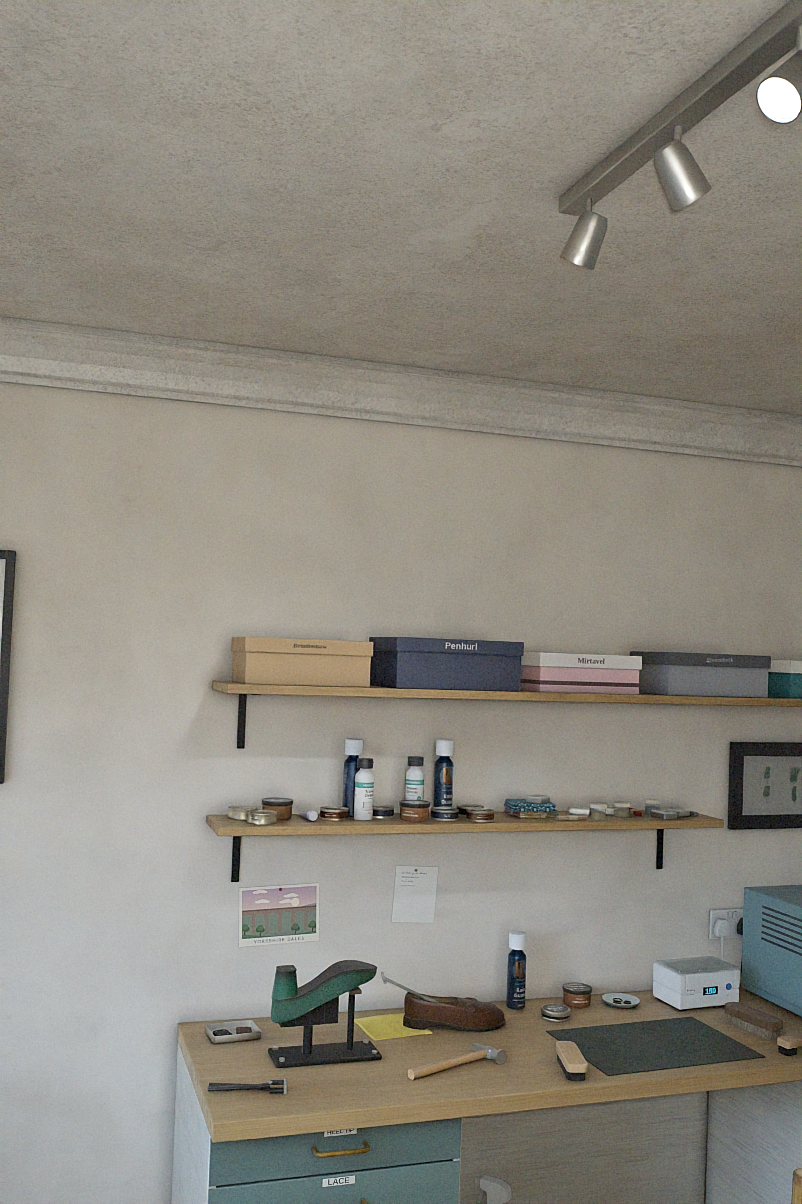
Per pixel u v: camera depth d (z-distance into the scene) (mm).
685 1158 3122
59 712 2640
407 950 2897
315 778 2834
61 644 2647
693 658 2935
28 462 2636
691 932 3169
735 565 3254
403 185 1737
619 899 3099
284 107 1499
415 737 2923
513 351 2659
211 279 2217
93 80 1443
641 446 3153
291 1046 2536
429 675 2694
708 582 3223
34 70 1422
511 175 1686
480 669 2742
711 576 3227
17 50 1374
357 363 2789
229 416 2793
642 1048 2630
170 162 1683
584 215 1676
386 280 2186
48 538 2645
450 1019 2719
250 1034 2599
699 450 3213
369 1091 2320
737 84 1345
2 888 2587
